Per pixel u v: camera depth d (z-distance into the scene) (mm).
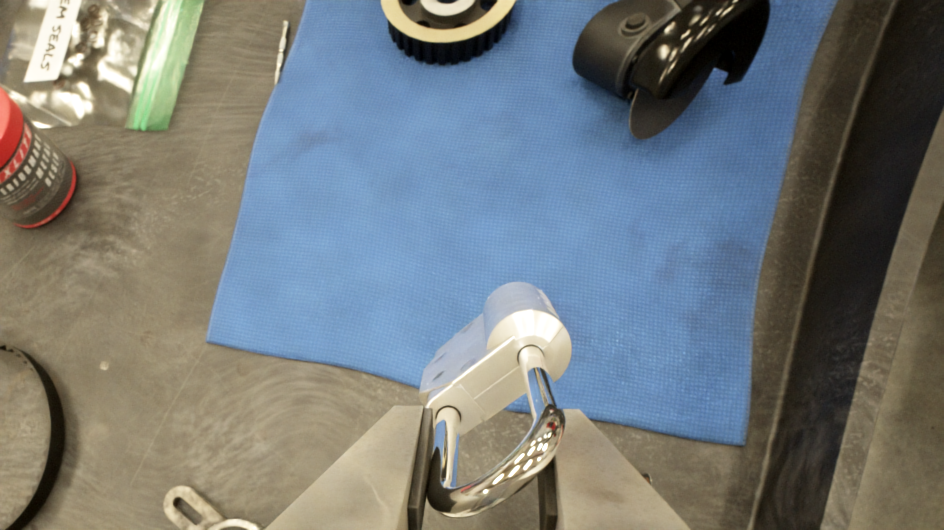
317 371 420
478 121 397
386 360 405
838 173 335
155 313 455
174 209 456
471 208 396
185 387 444
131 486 451
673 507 355
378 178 414
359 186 417
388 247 410
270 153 436
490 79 396
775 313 343
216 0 460
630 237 367
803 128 343
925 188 274
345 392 414
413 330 402
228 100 451
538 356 135
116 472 455
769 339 343
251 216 437
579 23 381
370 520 104
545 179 383
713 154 355
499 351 145
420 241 404
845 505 275
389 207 411
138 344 457
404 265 406
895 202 283
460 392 153
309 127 430
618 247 369
